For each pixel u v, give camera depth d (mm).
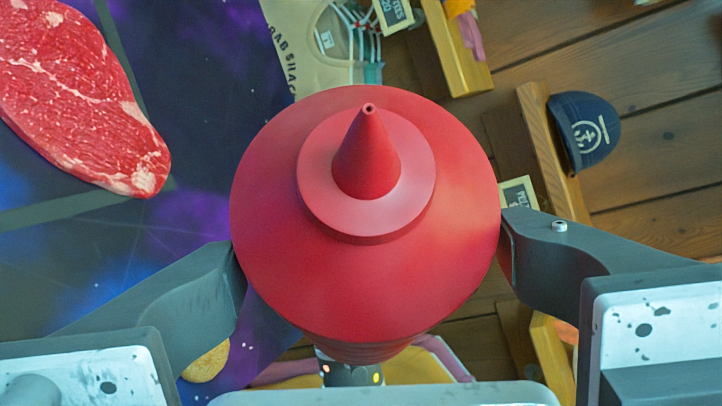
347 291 140
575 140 1066
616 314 92
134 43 735
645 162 1242
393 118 138
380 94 163
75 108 607
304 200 132
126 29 729
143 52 745
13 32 566
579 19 1235
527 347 1427
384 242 134
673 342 94
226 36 924
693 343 94
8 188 536
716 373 92
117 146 643
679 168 1216
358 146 114
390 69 1442
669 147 1216
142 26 757
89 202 610
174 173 735
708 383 90
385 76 1451
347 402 78
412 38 1379
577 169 1063
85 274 583
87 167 602
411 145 136
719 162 1183
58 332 124
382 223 129
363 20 1210
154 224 682
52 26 609
